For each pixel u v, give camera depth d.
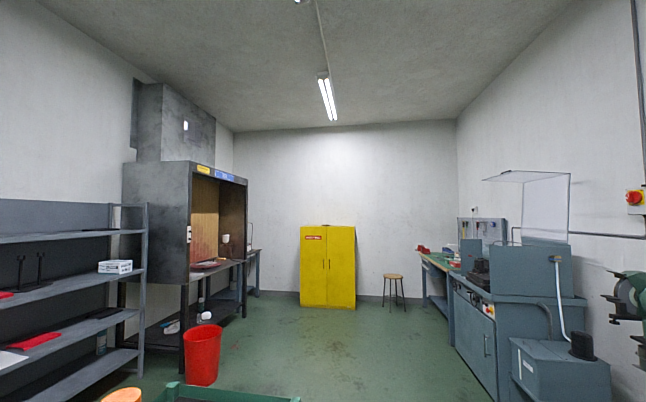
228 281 4.521
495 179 2.933
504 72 2.728
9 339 1.669
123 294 2.433
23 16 1.777
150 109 2.655
